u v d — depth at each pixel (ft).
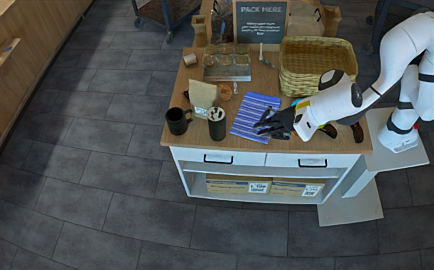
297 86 3.843
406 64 2.212
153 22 9.943
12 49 7.141
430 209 4.401
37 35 8.976
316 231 4.868
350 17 9.328
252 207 5.541
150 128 7.465
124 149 7.111
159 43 9.918
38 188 6.552
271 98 4.079
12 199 6.367
